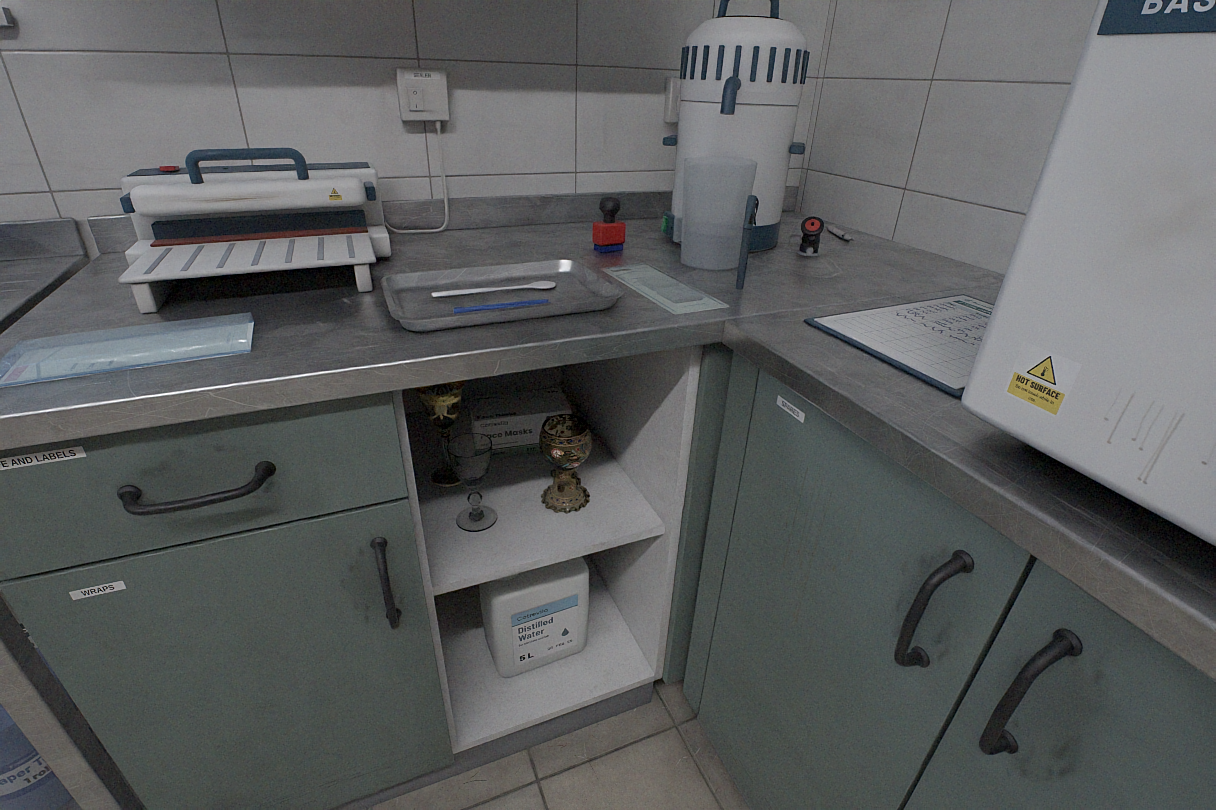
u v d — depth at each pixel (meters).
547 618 1.090
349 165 0.967
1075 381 0.418
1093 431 0.412
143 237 0.863
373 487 0.698
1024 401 0.454
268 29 0.925
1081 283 0.404
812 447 0.674
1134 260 0.372
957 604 0.524
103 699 0.683
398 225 1.121
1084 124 0.385
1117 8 0.356
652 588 1.092
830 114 1.329
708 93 0.960
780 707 0.823
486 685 1.122
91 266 0.892
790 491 0.725
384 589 0.719
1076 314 0.410
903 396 0.584
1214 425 0.347
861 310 0.799
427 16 1.001
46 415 0.512
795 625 0.760
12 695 0.647
